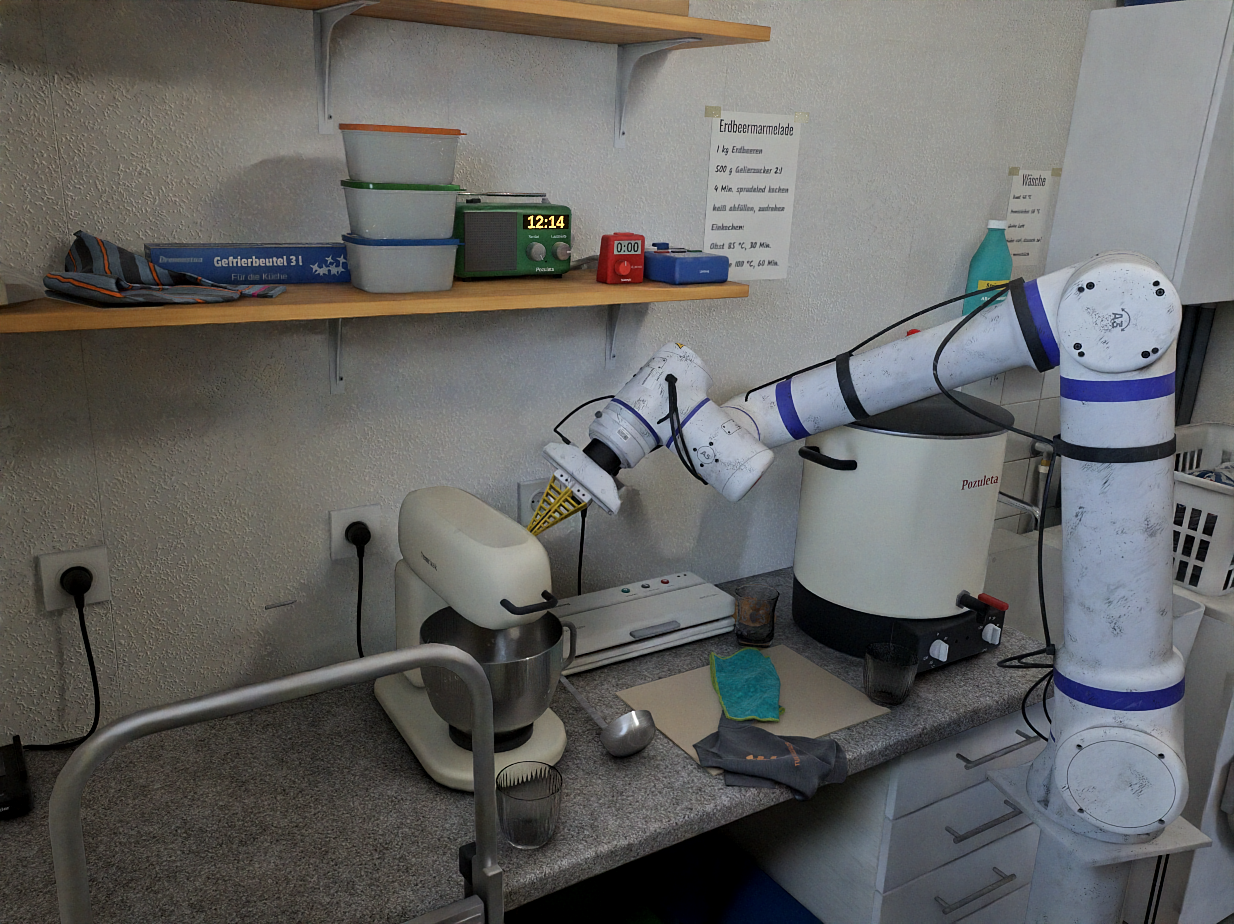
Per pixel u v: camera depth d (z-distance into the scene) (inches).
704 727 63.30
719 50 70.93
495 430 69.45
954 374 59.40
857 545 69.78
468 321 66.20
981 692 69.27
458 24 59.26
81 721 59.94
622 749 58.72
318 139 58.23
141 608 59.99
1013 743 72.89
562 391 71.50
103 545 57.80
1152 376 49.94
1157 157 86.74
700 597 74.84
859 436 68.01
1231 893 98.93
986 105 86.48
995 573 96.37
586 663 69.03
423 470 67.34
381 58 58.91
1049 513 108.04
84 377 55.11
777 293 79.72
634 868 88.52
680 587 76.62
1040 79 89.16
